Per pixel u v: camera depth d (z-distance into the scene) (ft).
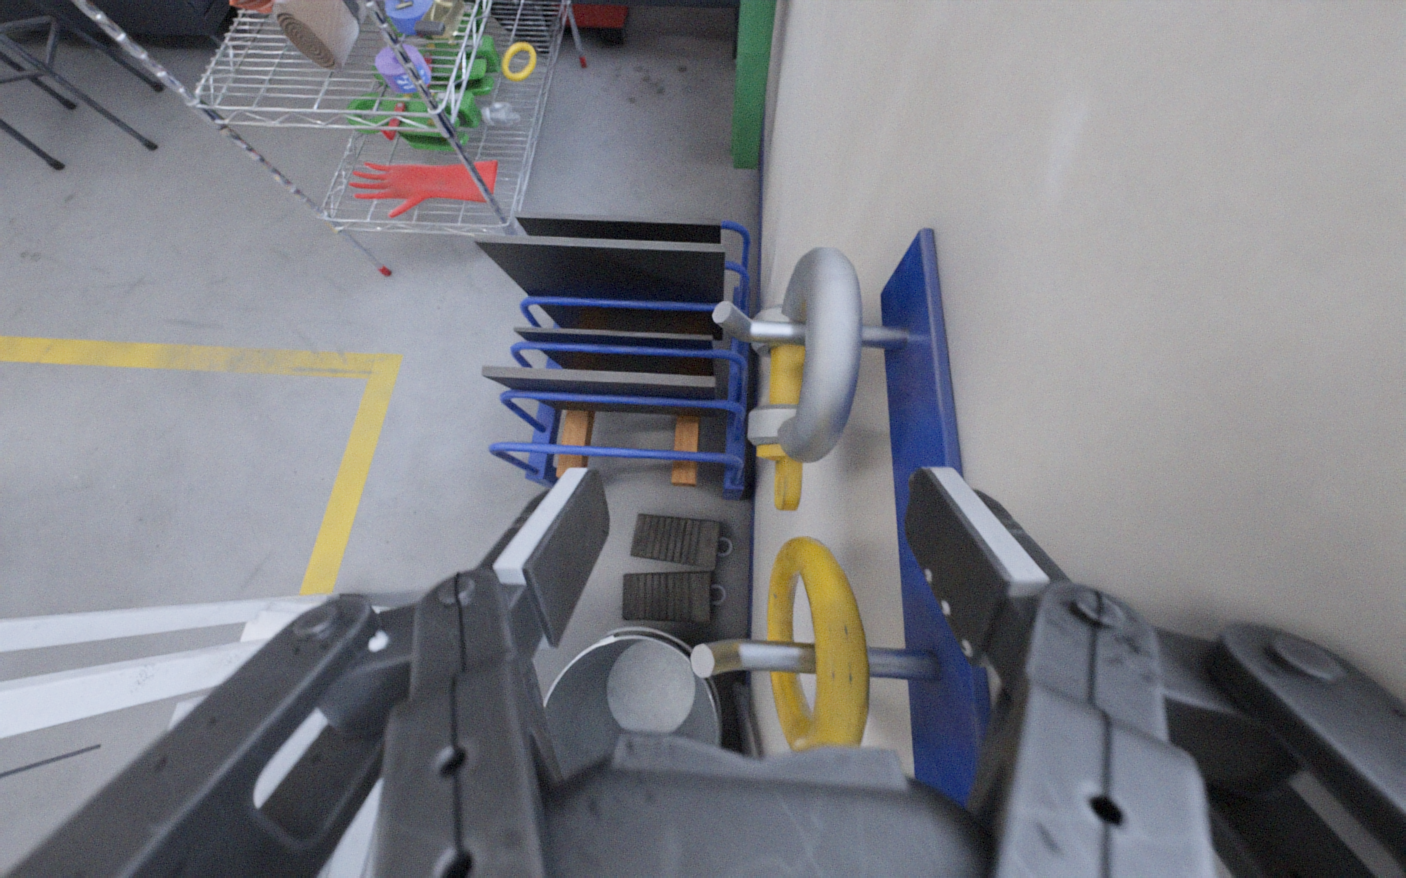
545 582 0.254
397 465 3.380
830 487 0.997
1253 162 0.217
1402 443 0.165
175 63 4.774
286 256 3.985
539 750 0.171
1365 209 0.178
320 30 2.287
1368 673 0.170
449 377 3.605
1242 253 0.220
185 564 3.166
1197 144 0.244
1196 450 0.236
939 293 0.524
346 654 0.193
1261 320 0.210
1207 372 0.233
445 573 3.135
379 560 3.165
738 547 3.176
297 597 2.636
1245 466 0.214
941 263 0.530
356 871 2.043
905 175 0.656
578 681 2.440
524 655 0.239
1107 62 0.306
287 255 3.988
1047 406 0.346
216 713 0.165
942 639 0.449
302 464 3.387
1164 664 0.179
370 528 3.235
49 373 3.640
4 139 4.449
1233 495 0.218
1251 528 0.210
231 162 4.334
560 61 4.743
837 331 0.495
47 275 3.939
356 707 0.206
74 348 3.708
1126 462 0.276
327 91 4.627
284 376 3.618
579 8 4.479
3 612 3.075
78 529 3.247
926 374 0.515
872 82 0.841
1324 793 0.181
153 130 4.473
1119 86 0.295
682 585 2.843
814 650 0.461
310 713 0.177
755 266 3.917
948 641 0.437
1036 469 0.354
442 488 3.323
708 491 3.302
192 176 4.282
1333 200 0.187
